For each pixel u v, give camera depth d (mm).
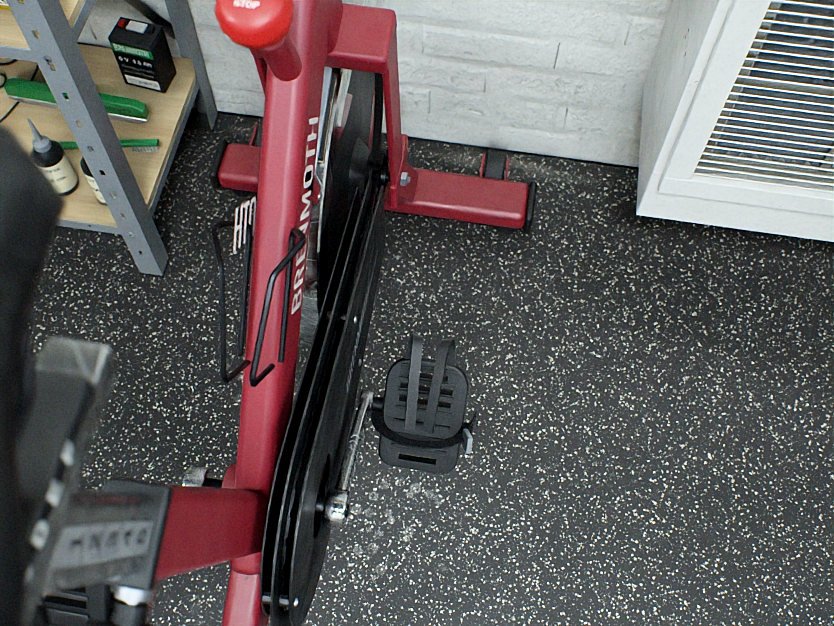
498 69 1423
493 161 1480
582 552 1257
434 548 1258
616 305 1442
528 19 1323
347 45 917
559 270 1472
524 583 1237
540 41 1356
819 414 1357
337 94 975
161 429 1337
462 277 1464
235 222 794
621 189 1549
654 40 1315
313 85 836
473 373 1384
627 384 1378
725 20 953
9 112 1434
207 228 1505
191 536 657
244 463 908
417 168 1483
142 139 1387
